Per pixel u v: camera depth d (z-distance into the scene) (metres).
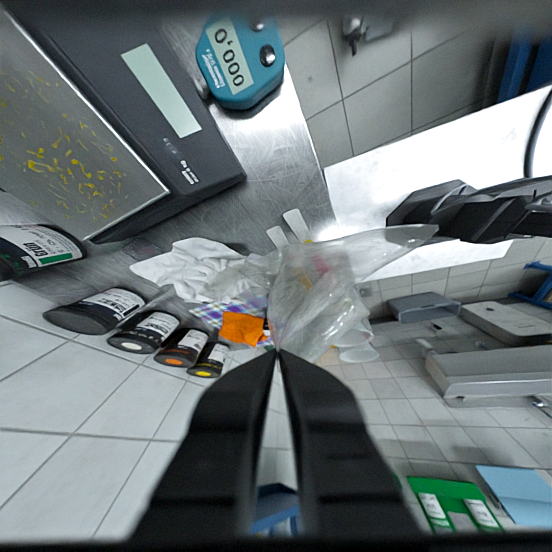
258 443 0.056
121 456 0.325
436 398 1.000
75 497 0.264
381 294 1.488
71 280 0.365
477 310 1.252
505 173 0.306
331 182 0.331
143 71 0.132
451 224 0.302
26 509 0.229
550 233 0.182
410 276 1.323
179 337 0.462
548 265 1.115
